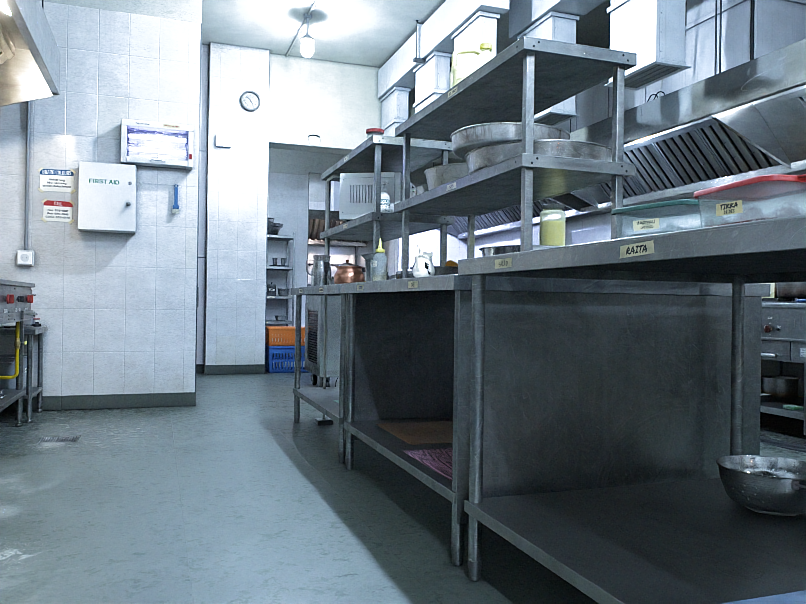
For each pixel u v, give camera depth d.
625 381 2.248
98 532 2.329
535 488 2.141
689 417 2.332
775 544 1.654
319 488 2.919
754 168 5.196
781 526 1.791
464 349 2.062
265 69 7.489
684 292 2.310
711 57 5.214
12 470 3.145
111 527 2.382
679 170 5.814
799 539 1.692
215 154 7.320
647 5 4.467
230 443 3.810
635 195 6.514
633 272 2.194
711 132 5.262
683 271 2.164
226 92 7.356
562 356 2.172
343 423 3.370
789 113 4.639
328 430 4.239
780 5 4.897
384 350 3.344
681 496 2.061
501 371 2.102
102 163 4.794
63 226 4.853
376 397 3.331
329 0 6.249
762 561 1.542
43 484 2.917
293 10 6.476
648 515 1.869
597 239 7.396
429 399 3.420
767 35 4.858
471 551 1.963
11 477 3.023
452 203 3.011
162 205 5.066
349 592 1.878
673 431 2.311
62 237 4.851
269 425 4.379
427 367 3.416
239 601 1.811
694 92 4.788
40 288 4.806
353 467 3.299
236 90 7.390
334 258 12.247
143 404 5.025
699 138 5.399
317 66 7.777
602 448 2.220
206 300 7.290
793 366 5.099
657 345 2.289
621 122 2.307
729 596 1.352
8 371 4.368
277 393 5.902
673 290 2.296
